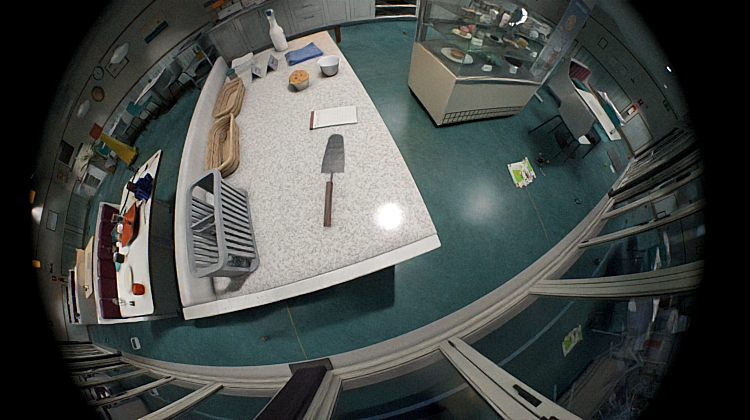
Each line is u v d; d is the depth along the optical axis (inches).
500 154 59.32
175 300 44.49
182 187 14.34
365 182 17.90
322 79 22.74
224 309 11.48
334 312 46.78
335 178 18.09
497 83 42.19
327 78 22.75
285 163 18.78
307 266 15.88
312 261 16.00
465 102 49.56
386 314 46.42
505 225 52.03
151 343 38.51
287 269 15.82
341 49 80.60
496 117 64.76
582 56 76.21
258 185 18.19
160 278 39.90
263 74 24.47
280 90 22.55
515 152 59.74
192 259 11.17
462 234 51.73
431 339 43.10
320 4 69.61
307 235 16.63
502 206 53.77
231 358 41.53
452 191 55.41
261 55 27.18
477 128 62.59
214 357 41.01
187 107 77.43
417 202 17.26
